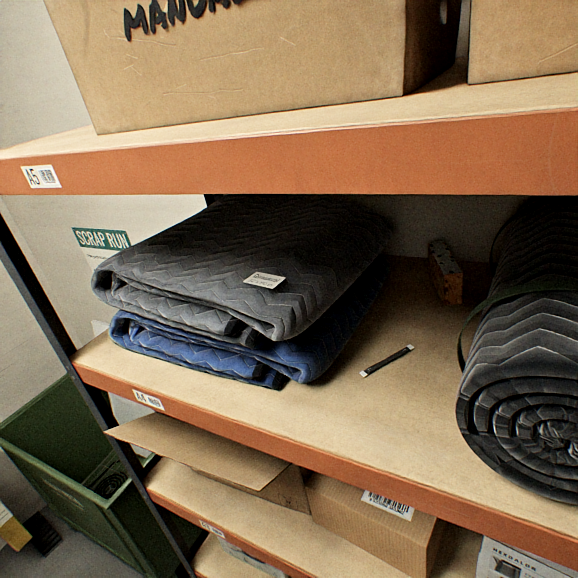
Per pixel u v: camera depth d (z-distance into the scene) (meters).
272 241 0.741
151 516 1.522
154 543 1.553
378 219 0.826
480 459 0.504
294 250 0.692
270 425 0.610
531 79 0.347
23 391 2.069
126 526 1.425
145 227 1.471
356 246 0.744
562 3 0.318
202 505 0.996
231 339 0.629
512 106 0.261
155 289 0.712
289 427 0.601
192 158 0.395
